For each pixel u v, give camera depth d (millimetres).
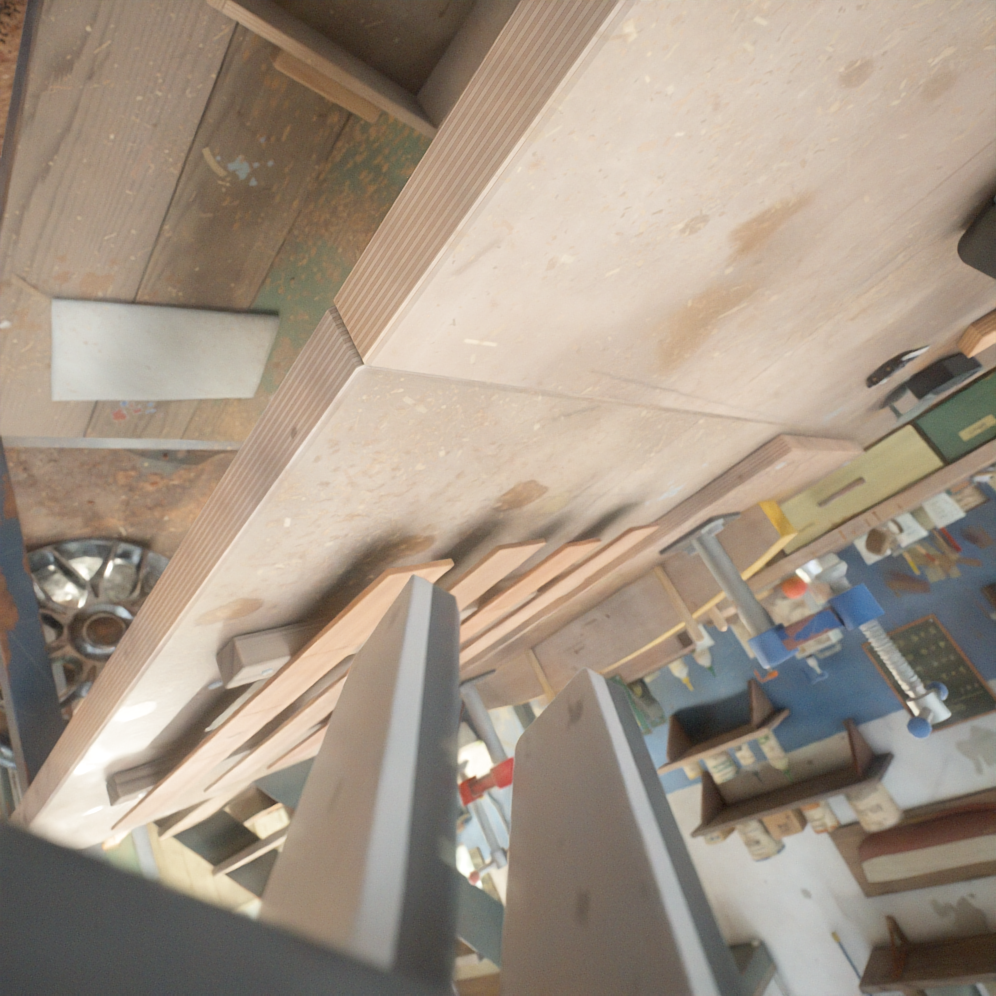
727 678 3037
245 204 750
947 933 2494
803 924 2860
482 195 159
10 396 835
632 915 63
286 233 810
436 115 699
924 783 2520
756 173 199
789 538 689
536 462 330
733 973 57
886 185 243
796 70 168
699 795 3164
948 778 2466
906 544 2164
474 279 182
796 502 2040
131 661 346
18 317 743
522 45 147
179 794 580
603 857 71
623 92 148
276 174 735
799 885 2863
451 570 434
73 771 443
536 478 351
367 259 190
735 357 328
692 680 3158
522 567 522
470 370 224
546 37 143
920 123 217
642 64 144
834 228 255
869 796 2440
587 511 461
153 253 751
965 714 2414
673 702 3233
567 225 180
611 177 171
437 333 196
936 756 2489
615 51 138
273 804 2869
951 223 304
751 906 3016
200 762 493
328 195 790
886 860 2549
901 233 288
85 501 1485
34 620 789
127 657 350
